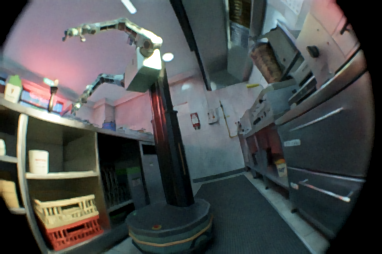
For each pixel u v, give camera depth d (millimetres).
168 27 2033
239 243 502
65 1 845
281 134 639
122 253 518
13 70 1039
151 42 772
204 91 3183
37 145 705
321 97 257
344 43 110
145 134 2655
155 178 1470
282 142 641
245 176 2126
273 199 880
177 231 489
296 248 244
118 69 2766
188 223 530
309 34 242
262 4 1002
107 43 1984
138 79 903
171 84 3501
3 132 338
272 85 810
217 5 1437
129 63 971
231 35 1875
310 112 339
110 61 2447
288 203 687
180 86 3427
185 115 3218
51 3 710
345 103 156
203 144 2948
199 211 659
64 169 911
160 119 926
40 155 413
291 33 352
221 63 2895
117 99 4022
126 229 815
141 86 997
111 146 1461
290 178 561
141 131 2513
